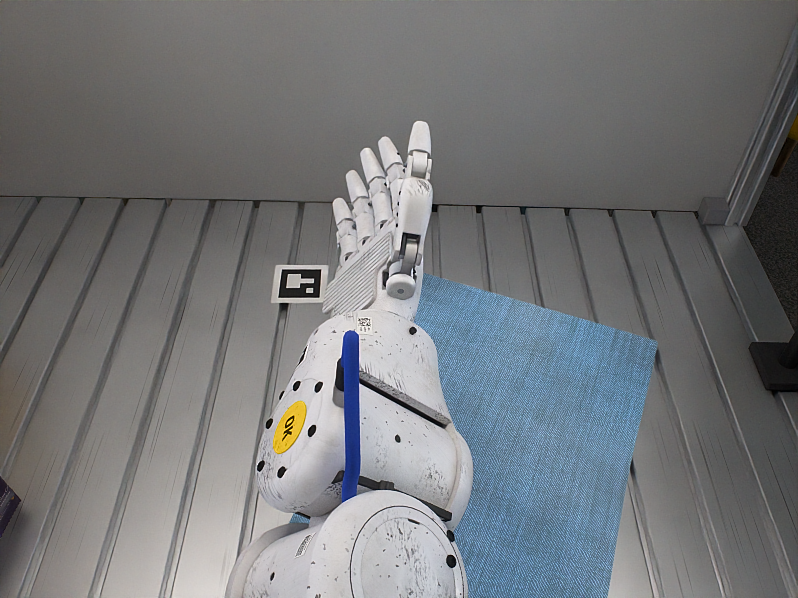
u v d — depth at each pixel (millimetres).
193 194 960
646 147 900
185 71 832
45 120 879
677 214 966
